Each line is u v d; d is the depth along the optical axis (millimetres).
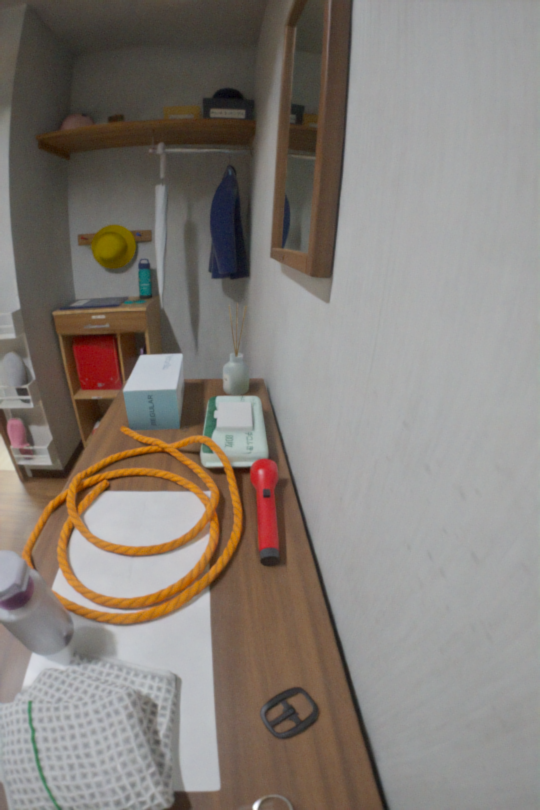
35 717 151
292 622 302
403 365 201
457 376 149
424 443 178
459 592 137
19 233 1079
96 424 1923
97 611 276
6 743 127
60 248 1470
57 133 1017
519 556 104
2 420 1357
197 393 757
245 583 342
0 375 1288
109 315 1489
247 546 390
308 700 226
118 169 1437
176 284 1798
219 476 507
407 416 197
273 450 578
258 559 374
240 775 165
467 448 141
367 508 254
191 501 452
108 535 379
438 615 150
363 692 230
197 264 1763
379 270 226
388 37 152
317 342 395
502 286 115
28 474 1567
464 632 127
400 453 205
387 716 183
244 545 391
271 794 151
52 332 1478
